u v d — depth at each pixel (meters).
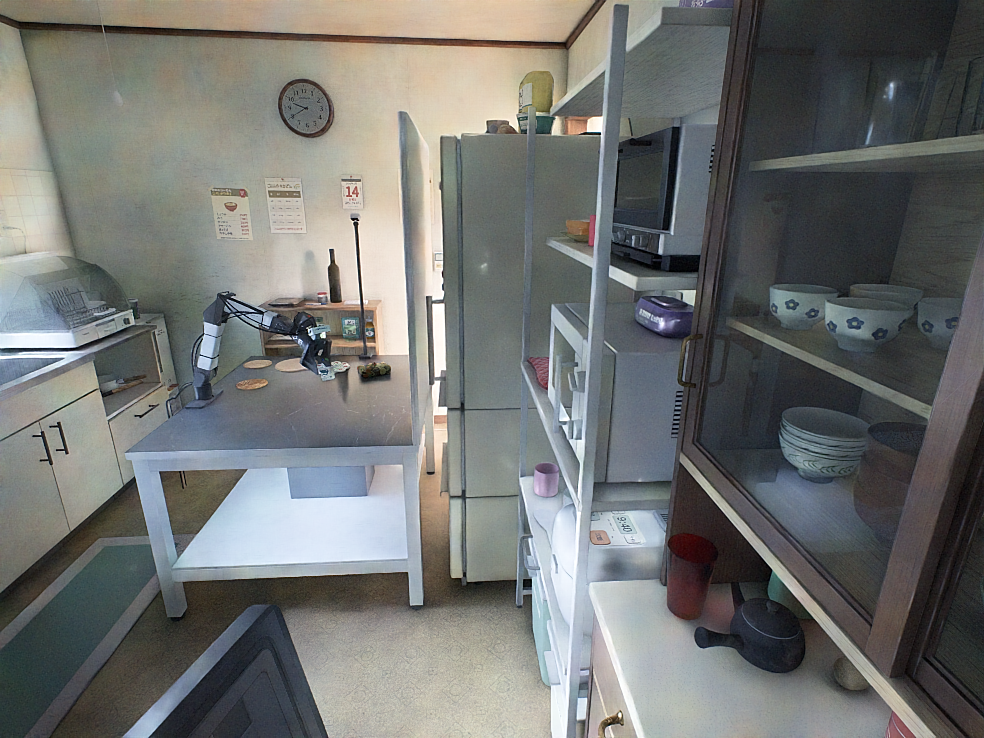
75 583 2.152
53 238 3.001
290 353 3.452
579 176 1.668
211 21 2.719
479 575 2.113
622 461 0.964
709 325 0.778
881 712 0.732
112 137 2.998
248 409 2.097
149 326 2.986
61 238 3.061
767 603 0.796
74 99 2.927
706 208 0.848
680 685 0.767
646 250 0.932
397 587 2.147
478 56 3.013
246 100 2.991
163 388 3.096
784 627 0.775
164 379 3.304
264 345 3.198
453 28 2.776
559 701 1.387
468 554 2.078
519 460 1.966
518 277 1.753
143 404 2.899
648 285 0.825
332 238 3.258
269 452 1.776
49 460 2.185
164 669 1.776
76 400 2.404
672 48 0.827
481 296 1.763
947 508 0.410
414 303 1.654
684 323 0.977
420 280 1.912
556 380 1.048
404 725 1.592
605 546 1.146
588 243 1.340
